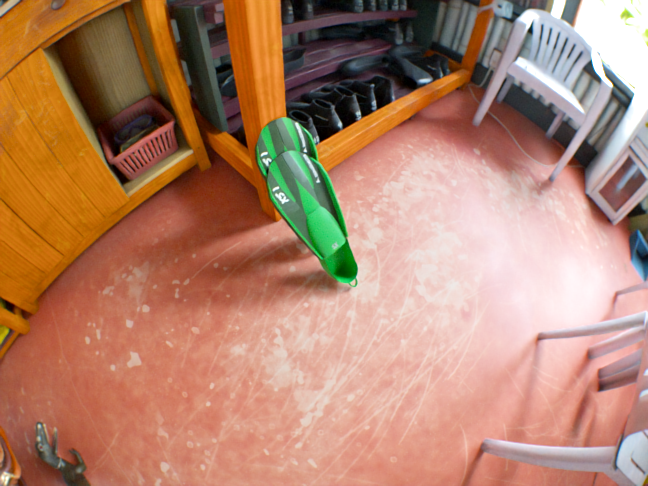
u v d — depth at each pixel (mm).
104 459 395
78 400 478
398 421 525
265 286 713
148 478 397
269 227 812
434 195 894
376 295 704
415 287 715
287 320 666
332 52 1136
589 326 418
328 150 774
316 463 472
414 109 1019
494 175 972
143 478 393
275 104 496
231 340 632
